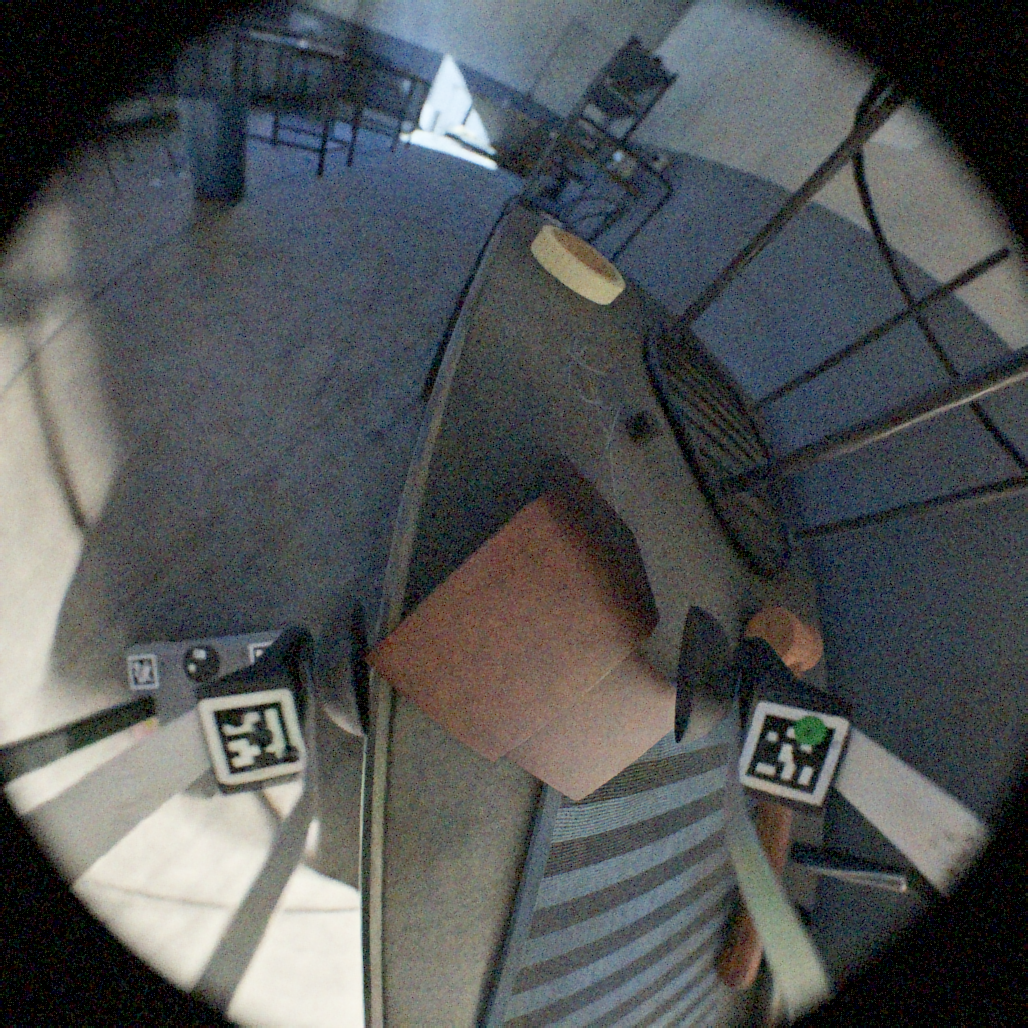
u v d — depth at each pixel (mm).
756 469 179
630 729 85
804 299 448
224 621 500
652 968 58
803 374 299
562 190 3061
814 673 274
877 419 101
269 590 580
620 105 1375
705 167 738
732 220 634
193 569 492
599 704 84
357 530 739
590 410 169
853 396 361
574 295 227
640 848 87
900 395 279
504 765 83
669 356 281
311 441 742
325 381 813
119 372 451
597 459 156
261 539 604
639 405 204
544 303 194
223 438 609
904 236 215
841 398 384
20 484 242
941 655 178
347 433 804
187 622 450
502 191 2407
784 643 150
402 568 109
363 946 51
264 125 1080
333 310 902
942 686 163
